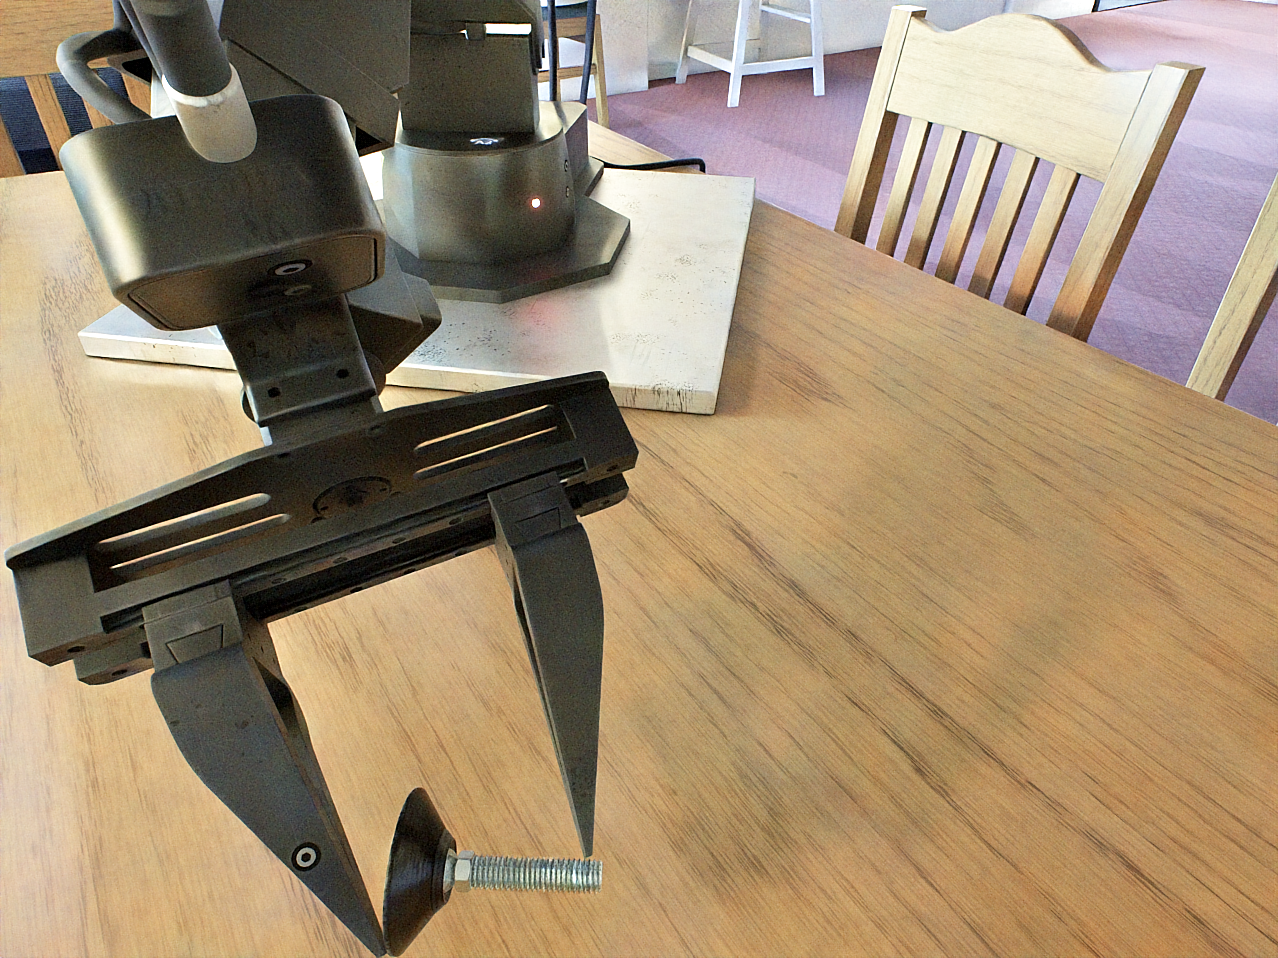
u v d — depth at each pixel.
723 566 0.400
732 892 0.278
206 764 0.196
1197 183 3.162
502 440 0.255
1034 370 0.549
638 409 0.507
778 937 0.267
